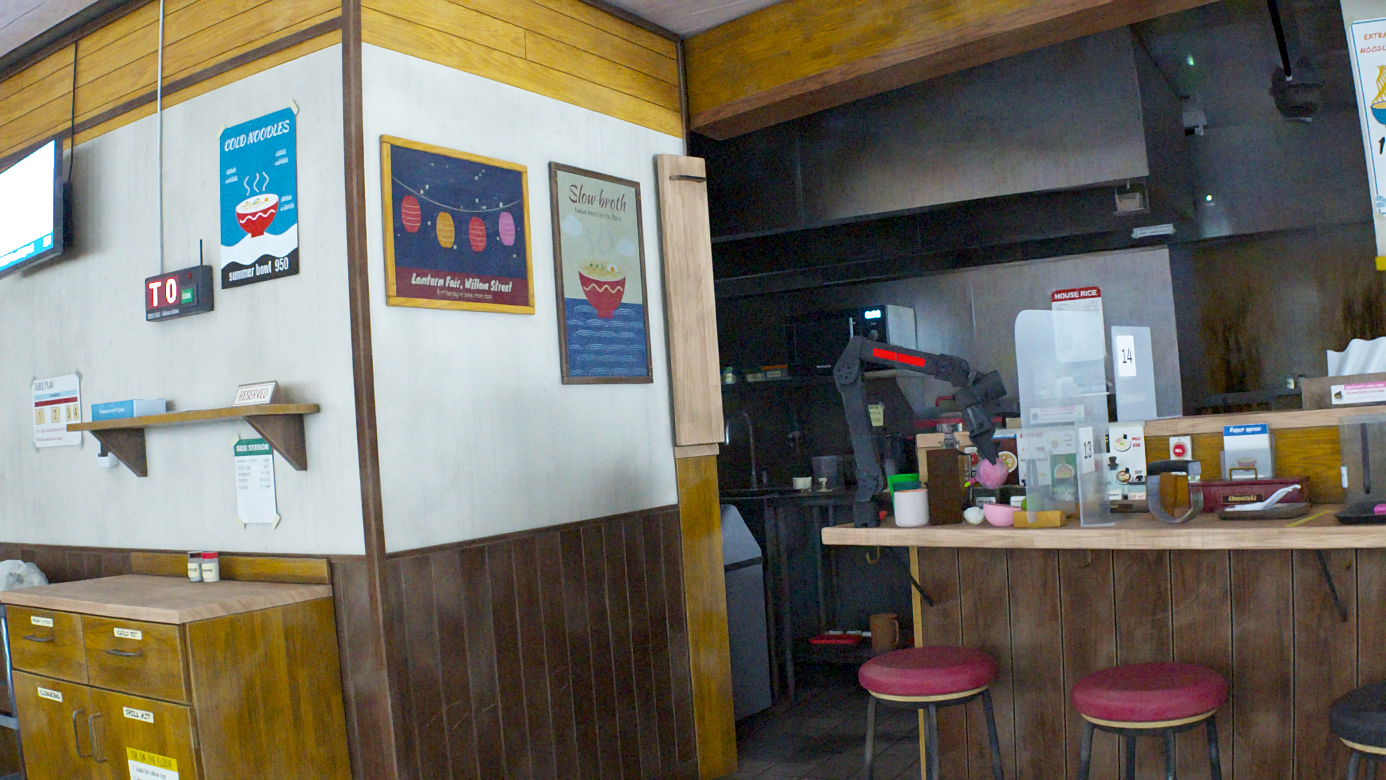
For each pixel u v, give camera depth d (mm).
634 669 3591
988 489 2900
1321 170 5606
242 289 2958
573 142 3541
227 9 3014
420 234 2930
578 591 3385
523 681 3138
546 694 3215
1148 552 2632
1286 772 2370
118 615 2509
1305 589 2353
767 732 4441
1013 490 2849
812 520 5428
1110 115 4170
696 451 3942
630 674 3570
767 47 3869
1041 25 3150
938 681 2502
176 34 3130
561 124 3495
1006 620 2917
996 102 4383
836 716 4601
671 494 3858
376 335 2783
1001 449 2985
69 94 3419
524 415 3244
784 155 4822
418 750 2772
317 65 2826
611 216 3673
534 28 3409
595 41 3681
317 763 2680
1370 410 2296
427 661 2832
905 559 5278
